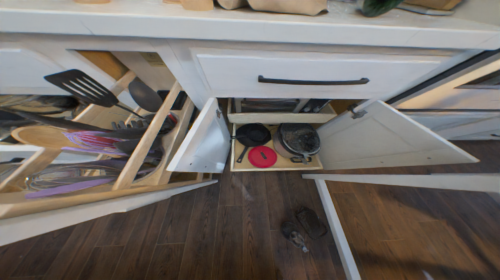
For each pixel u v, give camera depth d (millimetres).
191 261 604
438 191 857
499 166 997
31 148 247
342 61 262
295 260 621
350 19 209
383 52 259
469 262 643
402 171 936
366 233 698
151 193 213
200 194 784
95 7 185
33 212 105
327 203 604
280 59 254
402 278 598
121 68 368
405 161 392
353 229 707
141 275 570
